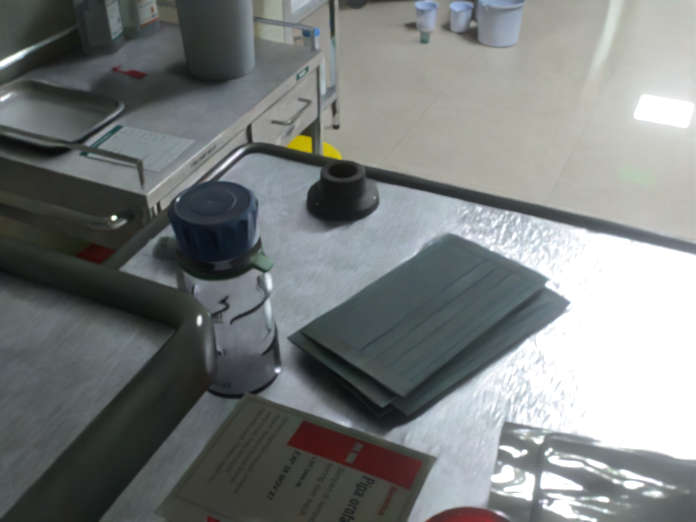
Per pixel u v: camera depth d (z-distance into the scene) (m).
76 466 0.283
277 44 1.660
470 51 3.752
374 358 0.571
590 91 3.417
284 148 0.828
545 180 2.869
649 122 3.199
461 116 3.252
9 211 1.408
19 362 0.339
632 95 3.385
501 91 3.424
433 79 3.522
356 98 3.385
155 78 1.539
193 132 1.371
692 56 3.687
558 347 0.605
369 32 3.940
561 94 3.398
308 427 0.487
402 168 2.941
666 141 3.079
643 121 3.206
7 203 1.272
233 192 0.509
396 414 0.555
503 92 3.417
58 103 1.458
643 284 0.662
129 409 0.304
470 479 0.512
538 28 3.961
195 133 1.368
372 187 0.760
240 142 1.435
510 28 3.725
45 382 0.330
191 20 1.464
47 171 1.285
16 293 0.375
